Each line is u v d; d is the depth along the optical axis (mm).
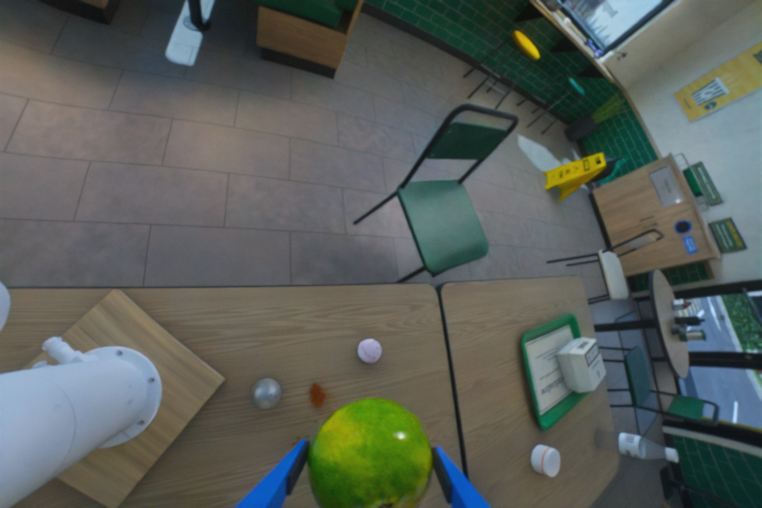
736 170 2136
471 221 1129
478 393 530
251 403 346
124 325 289
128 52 1064
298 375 386
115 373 229
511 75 2847
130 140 982
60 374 163
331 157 1443
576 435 648
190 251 993
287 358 387
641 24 2197
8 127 780
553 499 546
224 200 1111
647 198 2542
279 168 1278
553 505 541
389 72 1945
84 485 225
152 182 988
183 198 1032
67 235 796
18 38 868
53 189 804
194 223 1027
